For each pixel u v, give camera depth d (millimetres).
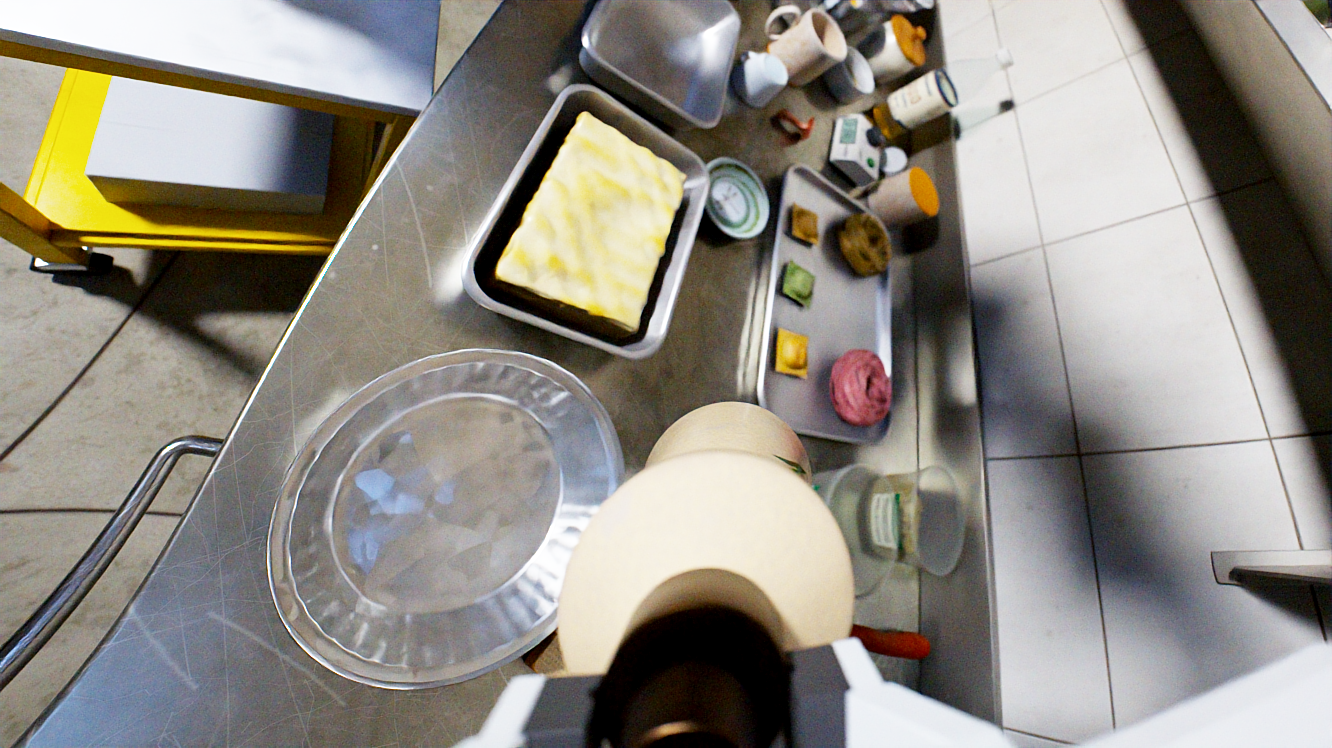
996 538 579
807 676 74
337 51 401
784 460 169
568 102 393
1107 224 665
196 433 647
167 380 639
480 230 301
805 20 659
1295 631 369
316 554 214
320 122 676
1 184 413
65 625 514
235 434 214
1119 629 457
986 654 507
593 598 92
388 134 471
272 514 190
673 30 564
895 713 64
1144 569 468
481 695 253
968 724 60
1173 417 514
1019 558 552
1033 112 839
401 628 230
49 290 574
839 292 655
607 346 342
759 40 696
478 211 345
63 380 563
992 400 665
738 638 74
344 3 414
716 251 513
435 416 286
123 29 291
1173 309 563
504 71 391
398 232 301
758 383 481
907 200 744
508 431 315
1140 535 485
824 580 101
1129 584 470
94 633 525
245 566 200
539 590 281
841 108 820
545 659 274
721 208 526
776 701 72
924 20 1151
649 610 76
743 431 175
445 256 320
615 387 385
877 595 531
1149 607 450
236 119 595
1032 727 461
